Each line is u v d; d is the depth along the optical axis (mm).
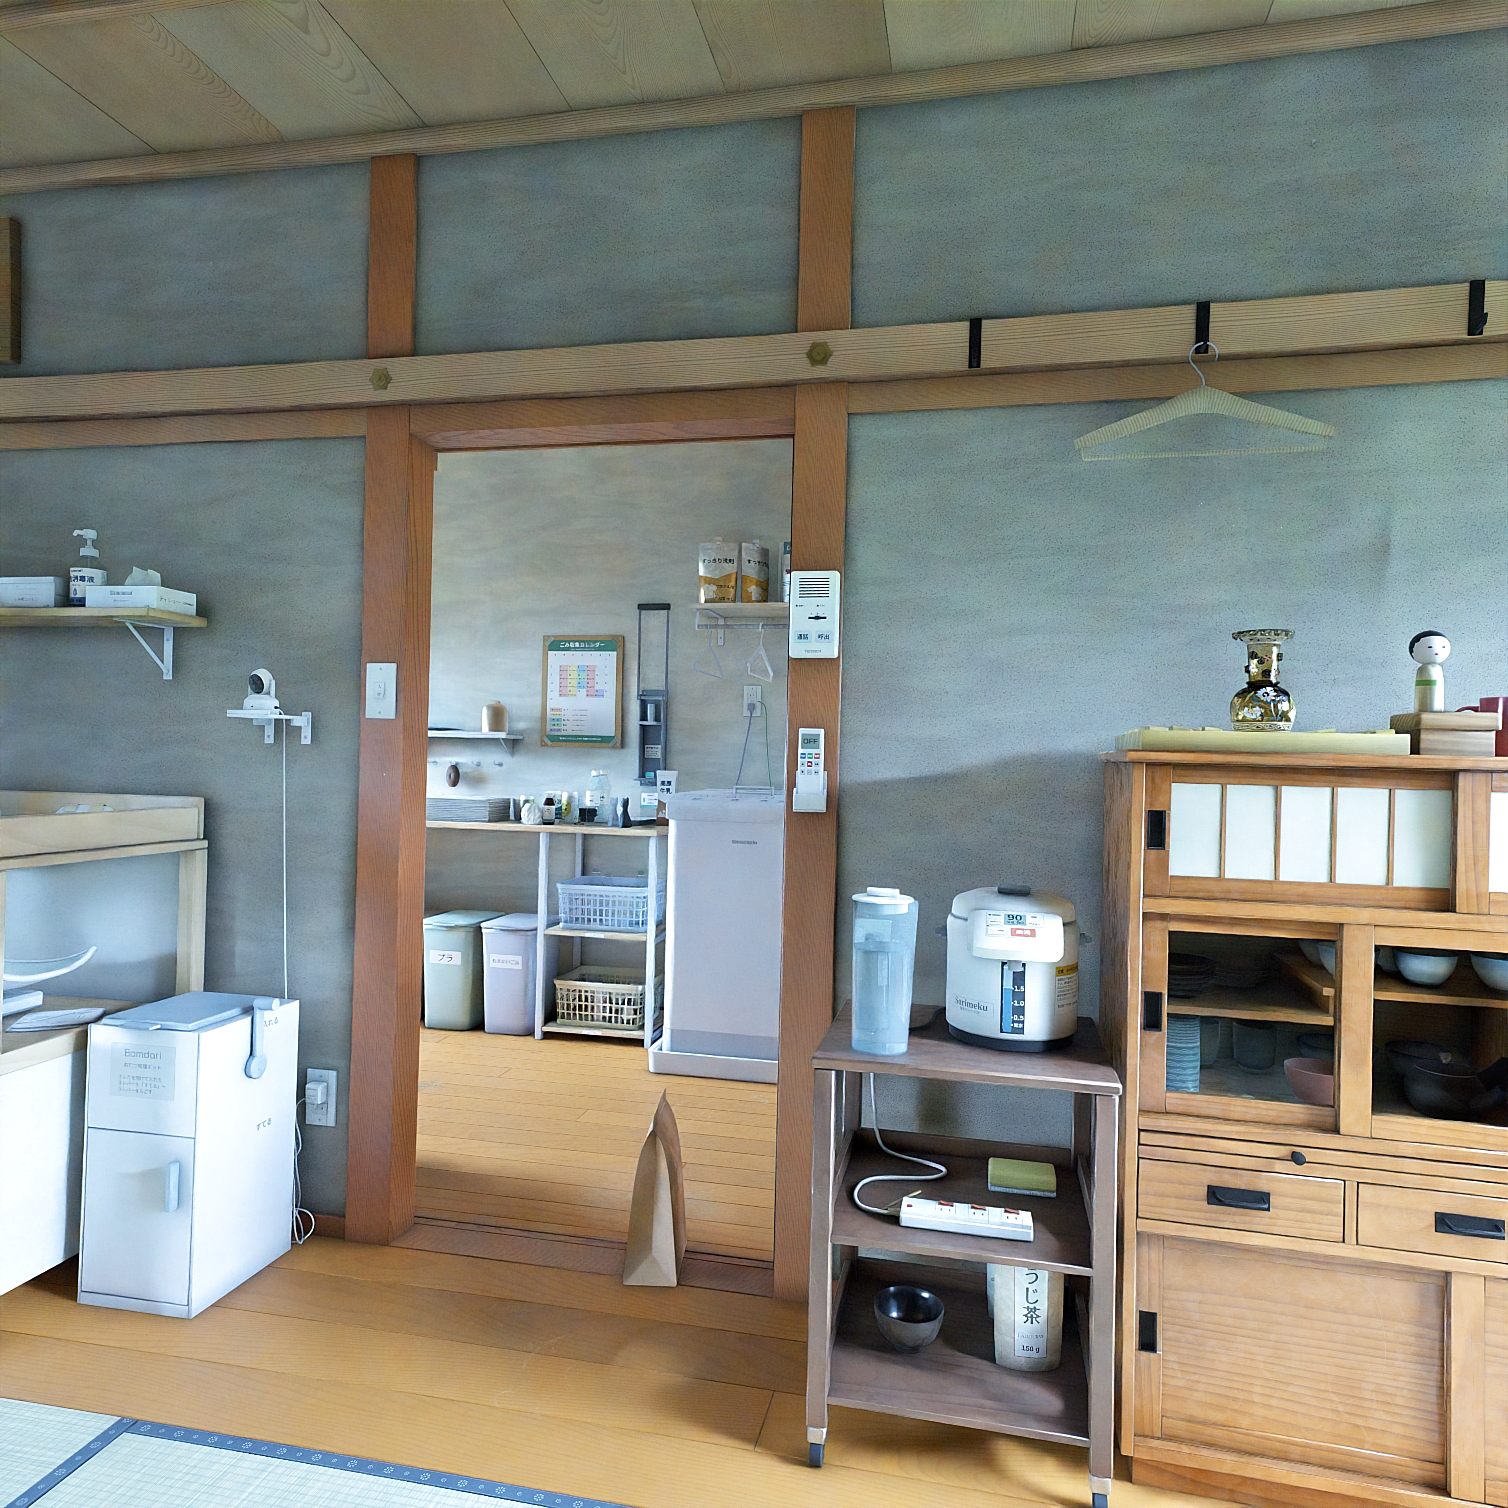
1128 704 1941
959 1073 1528
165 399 2343
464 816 3975
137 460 2411
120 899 2375
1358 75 1867
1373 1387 1501
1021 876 1981
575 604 4254
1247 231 1904
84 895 2395
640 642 4156
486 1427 1658
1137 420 1874
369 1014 2259
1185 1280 1554
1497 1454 1452
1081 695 1959
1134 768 1550
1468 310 1787
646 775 3887
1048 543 1974
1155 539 1933
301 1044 2311
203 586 2372
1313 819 1520
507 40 1951
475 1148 2801
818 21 1879
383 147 2243
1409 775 1491
